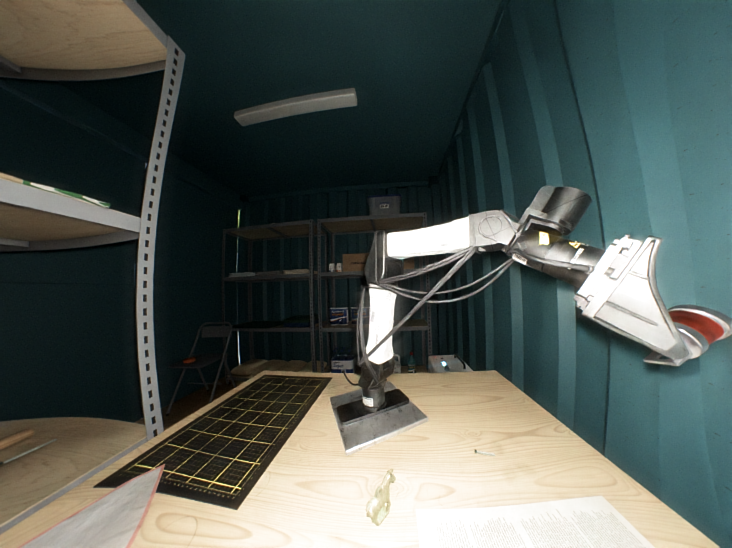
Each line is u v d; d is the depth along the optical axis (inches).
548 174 23.80
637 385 13.91
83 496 8.61
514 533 7.33
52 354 32.50
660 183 12.25
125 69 17.15
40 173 32.10
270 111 45.24
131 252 46.49
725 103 9.89
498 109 34.61
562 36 17.78
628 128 13.44
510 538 7.16
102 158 39.04
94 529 7.40
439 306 85.61
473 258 54.06
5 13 15.14
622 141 14.05
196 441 12.74
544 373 25.80
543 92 23.16
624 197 14.61
